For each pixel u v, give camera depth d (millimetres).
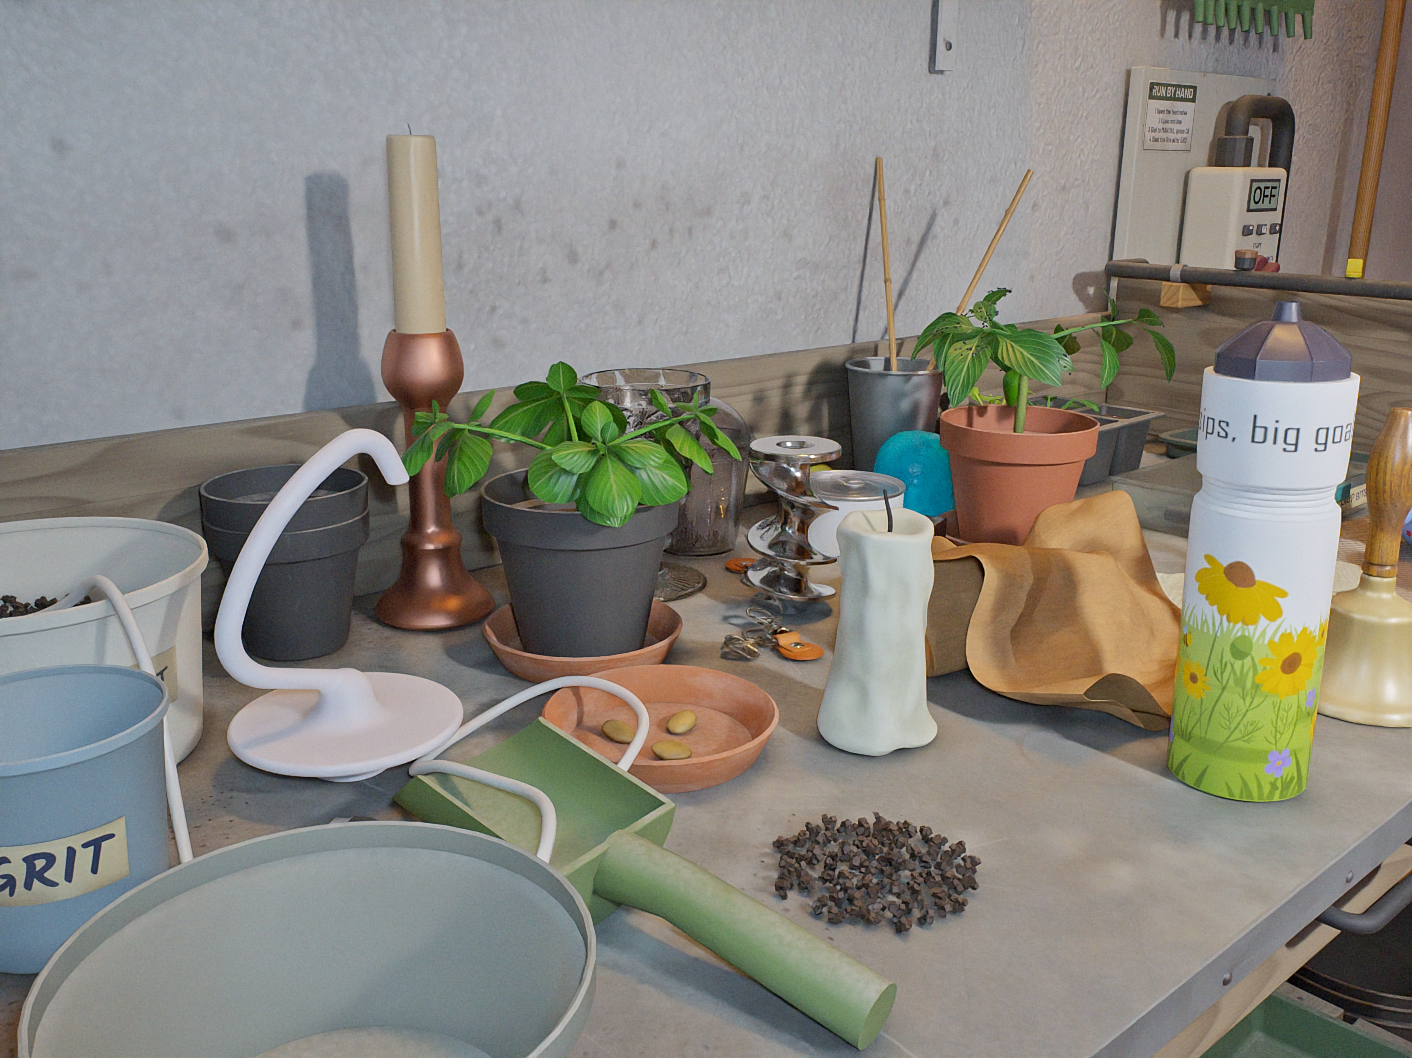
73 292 714
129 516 722
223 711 659
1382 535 659
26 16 669
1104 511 785
